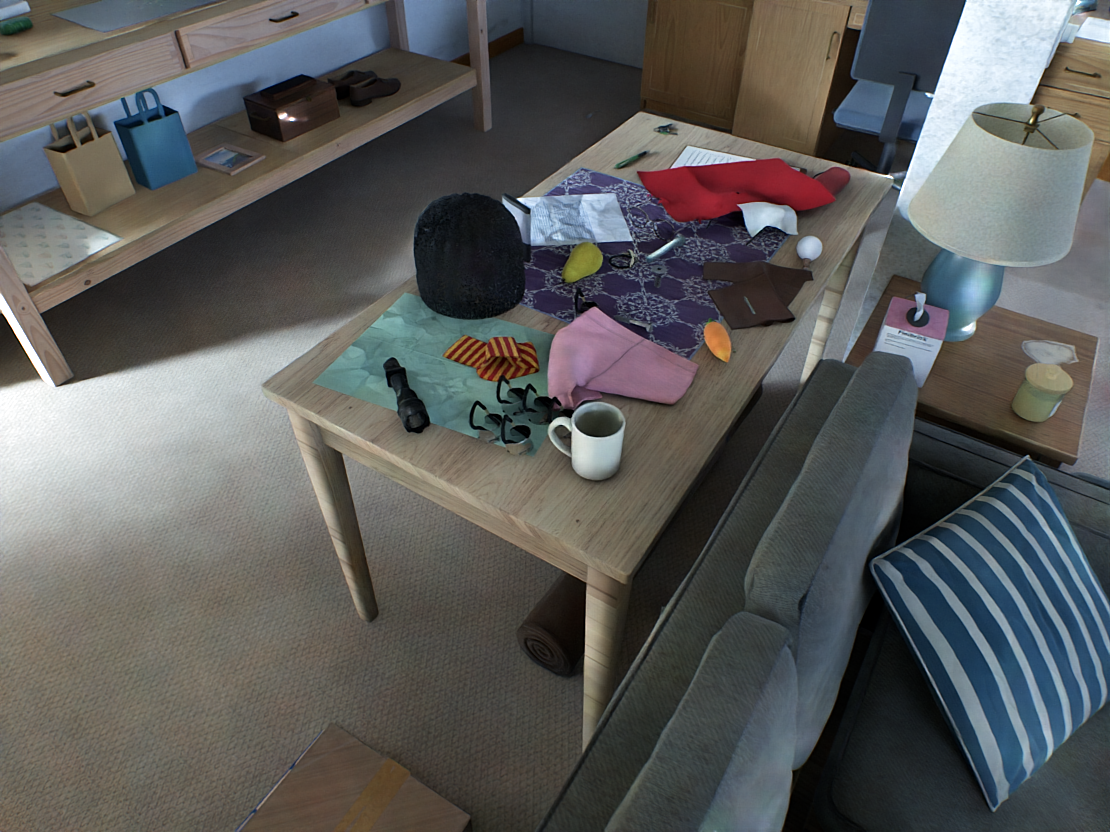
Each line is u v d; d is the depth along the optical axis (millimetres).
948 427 1579
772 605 926
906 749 1199
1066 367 1639
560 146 3720
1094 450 2305
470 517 1277
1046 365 1499
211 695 1695
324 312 2716
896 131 2926
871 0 2718
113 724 1644
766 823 887
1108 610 1231
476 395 1312
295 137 3043
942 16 2632
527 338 1428
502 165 3562
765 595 930
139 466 2175
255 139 3024
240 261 2938
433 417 1271
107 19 2203
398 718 1667
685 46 3722
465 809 1536
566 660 1675
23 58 1980
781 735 853
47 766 1578
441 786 1567
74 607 1845
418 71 3579
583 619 1707
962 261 1578
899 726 1231
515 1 4578
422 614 1853
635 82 4334
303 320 2680
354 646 1788
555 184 1866
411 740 1633
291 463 2196
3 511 2049
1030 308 2830
